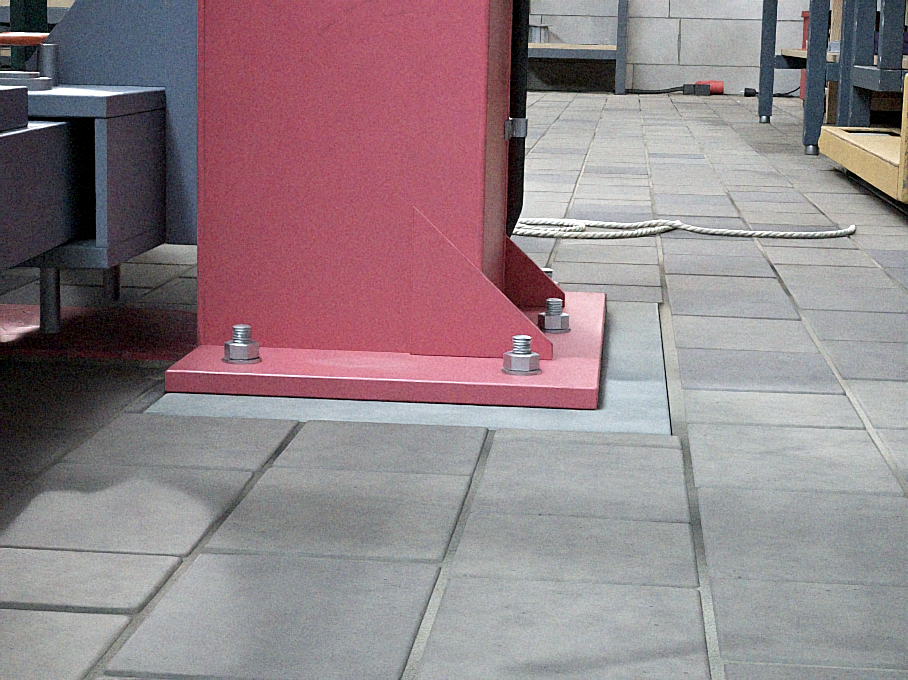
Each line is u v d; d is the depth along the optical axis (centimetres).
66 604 82.4
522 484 106.4
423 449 114.5
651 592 86.4
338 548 92.3
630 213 266.5
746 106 678.5
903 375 143.4
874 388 137.9
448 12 134.3
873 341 159.4
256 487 104.0
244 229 138.3
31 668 74.4
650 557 92.3
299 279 138.5
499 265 158.4
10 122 117.0
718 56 805.6
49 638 78.1
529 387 127.5
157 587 85.4
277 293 138.8
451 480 106.7
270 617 81.5
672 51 807.1
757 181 330.9
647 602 84.9
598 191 303.0
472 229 136.7
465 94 135.1
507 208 164.7
